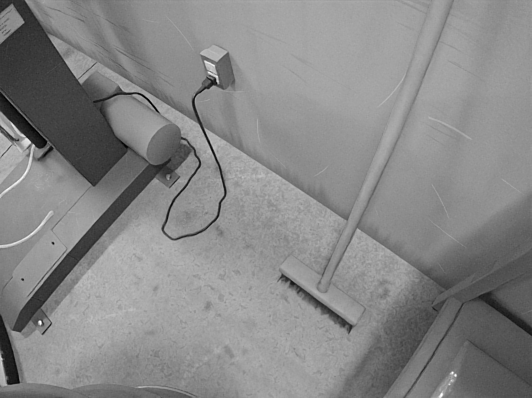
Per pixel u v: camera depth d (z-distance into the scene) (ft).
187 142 4.540
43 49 2.664
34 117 2.975
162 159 3.960
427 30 1.186
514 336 2.629
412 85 1.394
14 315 3.646
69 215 4.035
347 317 3.175
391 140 1.669
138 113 3.756
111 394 2.308
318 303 3.419
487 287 2.378
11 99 2.678
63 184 4.224
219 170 3.998
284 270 3.414
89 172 3.955
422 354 2.736
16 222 4.094
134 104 3.850
